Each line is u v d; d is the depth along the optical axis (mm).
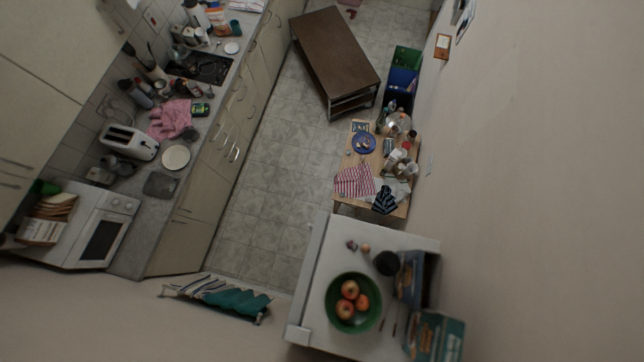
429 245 1054
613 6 585
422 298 813
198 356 833
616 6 577
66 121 1140
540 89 762
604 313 445
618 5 573
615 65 543
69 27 1063
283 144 2753
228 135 2120
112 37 1243
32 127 1027
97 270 1490
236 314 1377
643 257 411
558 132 651
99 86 1520
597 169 524
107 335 810
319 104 2915
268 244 2432
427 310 763
